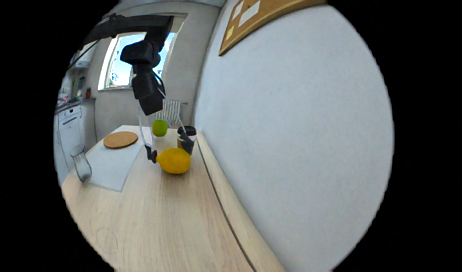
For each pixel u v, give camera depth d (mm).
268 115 190
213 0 663
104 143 261
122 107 1030
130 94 1024
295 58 121
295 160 131
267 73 189
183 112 1386
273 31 151
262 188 185
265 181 181
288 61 136
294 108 137
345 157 63
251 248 123
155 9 529
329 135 86
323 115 93
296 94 132
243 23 252
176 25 883
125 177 199
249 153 236
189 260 86
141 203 159
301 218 97
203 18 902
